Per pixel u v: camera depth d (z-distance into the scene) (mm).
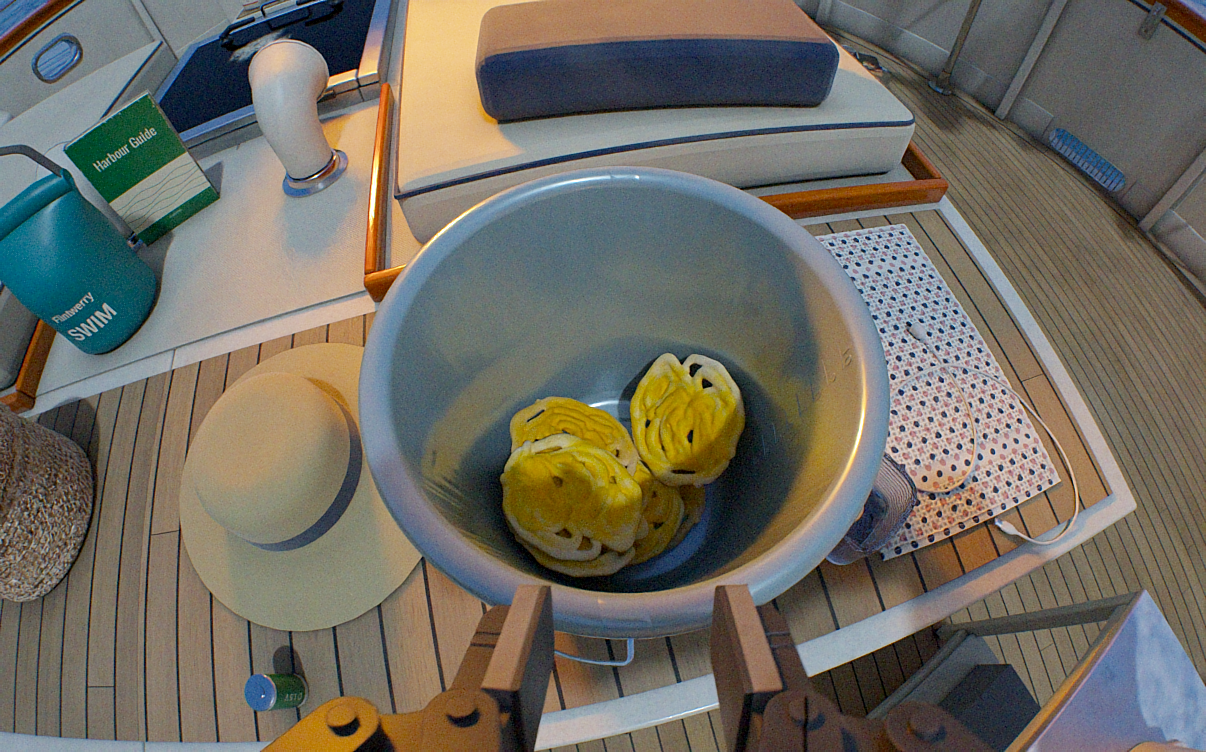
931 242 652
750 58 542
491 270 351
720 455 416
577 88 566
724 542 418
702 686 416
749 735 75
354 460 489
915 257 635
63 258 494
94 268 538
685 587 214
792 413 350
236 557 464
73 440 553
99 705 386
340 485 465
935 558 449
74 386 605
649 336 464
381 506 491
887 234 656
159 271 702
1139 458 1047
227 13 2520
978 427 511
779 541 224
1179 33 987
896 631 424
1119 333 1251
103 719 379
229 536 474
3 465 375
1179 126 1180
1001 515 463
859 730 67
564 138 589
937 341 569
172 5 2191
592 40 532
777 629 97
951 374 542
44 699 381
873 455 231
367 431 249
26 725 362
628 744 861
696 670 420
